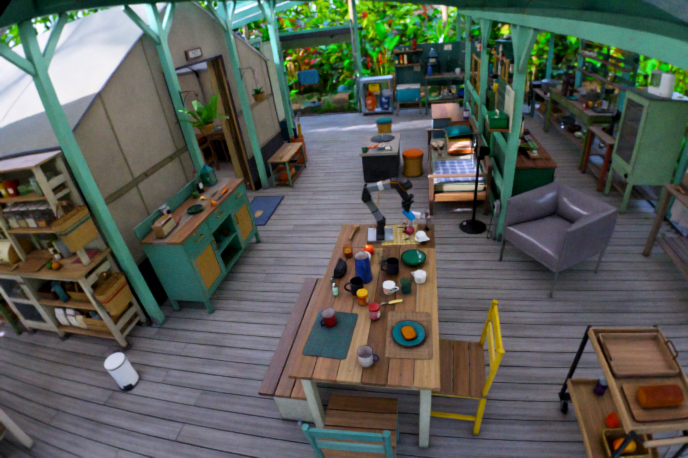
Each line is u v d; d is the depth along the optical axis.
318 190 5.568
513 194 3.702
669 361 1.577
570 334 2.753
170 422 2.482
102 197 2.927
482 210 4.515
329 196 5.346
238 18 7.211
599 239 2.983
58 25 2.192
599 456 1.683
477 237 4.033
